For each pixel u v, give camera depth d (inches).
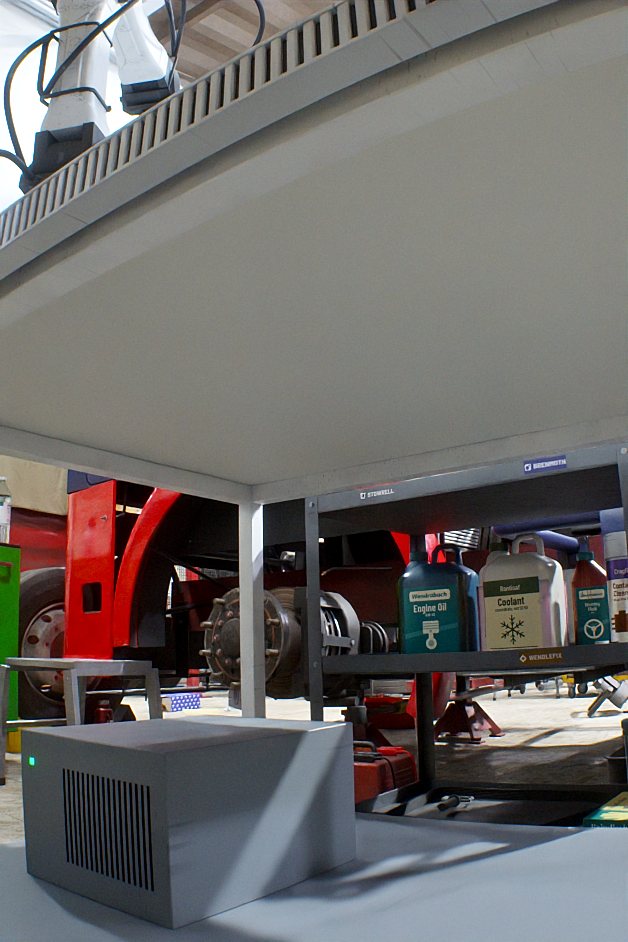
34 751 34.91
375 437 49.18
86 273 23.40
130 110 38.21
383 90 15.85
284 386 39.10
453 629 69.02
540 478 54.07
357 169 20.83
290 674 105.98
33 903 29.42
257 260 26.03
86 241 21.95
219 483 59.42
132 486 150.34
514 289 28.54
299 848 35.08
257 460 54.32
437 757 128.00
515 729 159.89
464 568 71.40
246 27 221.59
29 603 152.89
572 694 224.65
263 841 33.11
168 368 35.99
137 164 18.52
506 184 21.52
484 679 252.60
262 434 47.77
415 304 29.86
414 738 156.23
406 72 15.54
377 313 30.65
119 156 19.00
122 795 30.57
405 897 31.63
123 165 18.69
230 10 209.97
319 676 61.94
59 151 26.69
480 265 26.65
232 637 100.40
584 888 30.12
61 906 29.45
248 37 227.28
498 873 34.15
